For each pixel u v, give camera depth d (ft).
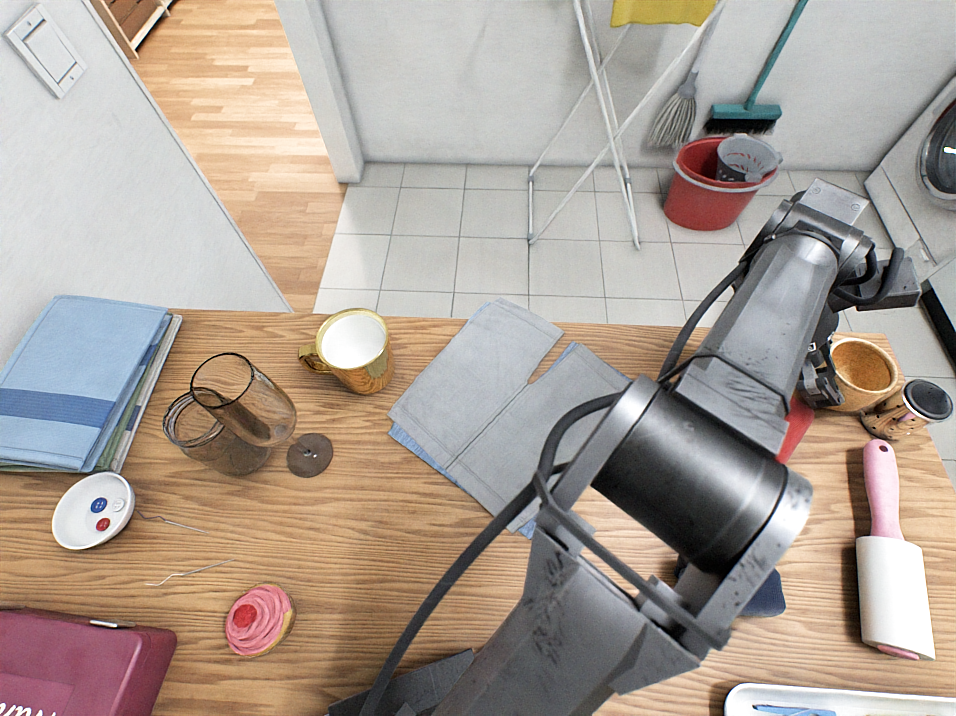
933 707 1.402
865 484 1.683
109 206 2.566
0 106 1.994
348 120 6.381
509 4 5.209
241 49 8.908
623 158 6.615
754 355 0.764
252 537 1.711
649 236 6.304
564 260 6.132
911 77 5.641
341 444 1.879
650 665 0.561
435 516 1.732
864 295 1.340
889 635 1.393
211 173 7.159
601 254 6.168
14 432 1.737
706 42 5.271
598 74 5.552
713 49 5.495
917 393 1.657
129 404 1.888
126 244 2.693
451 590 1.609
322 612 1.585
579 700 0.585
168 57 8.831
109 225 2.571
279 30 9.223
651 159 6.868
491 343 2.078
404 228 6.489
